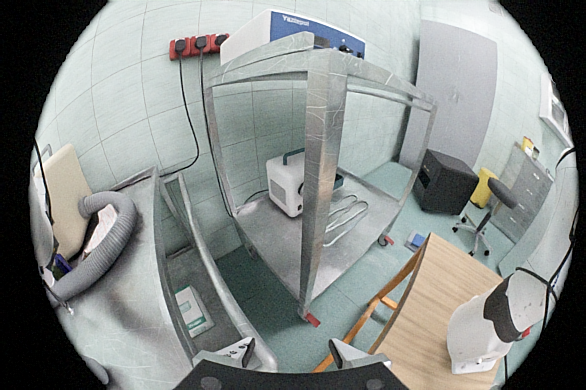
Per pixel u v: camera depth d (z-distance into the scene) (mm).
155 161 432
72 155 120
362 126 1191
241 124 606
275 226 666
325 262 544
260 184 829
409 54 1151
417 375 112
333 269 522
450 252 303
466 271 251
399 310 223
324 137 134
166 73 312
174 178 478
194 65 362
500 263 620
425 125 1439
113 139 276
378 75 139
